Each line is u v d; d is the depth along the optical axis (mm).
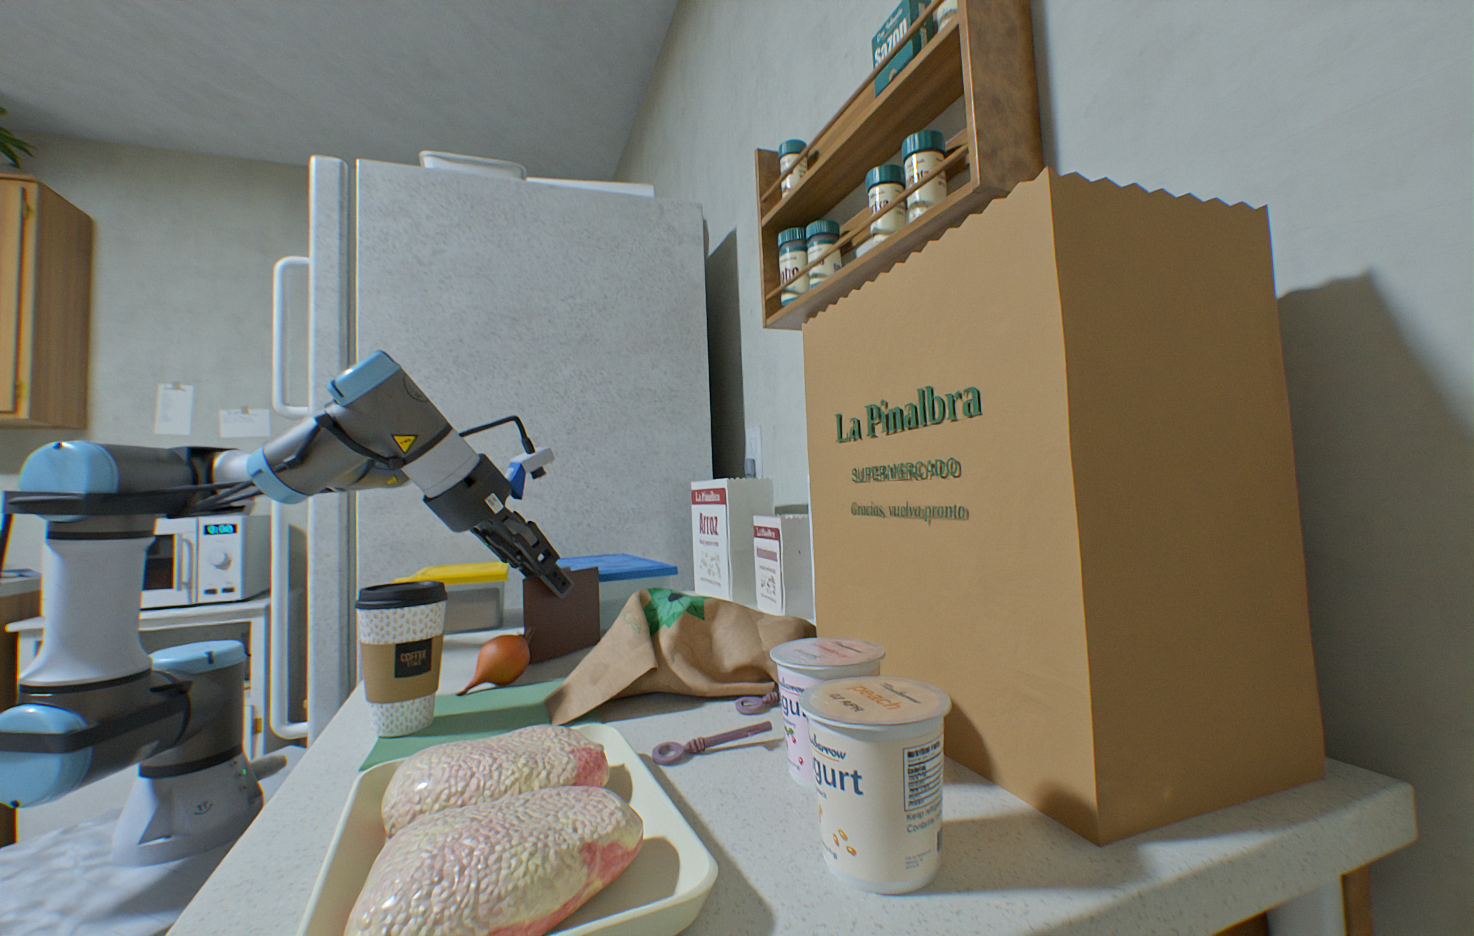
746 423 1319
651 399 1237
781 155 991
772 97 1169
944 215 622
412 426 591
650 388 1238
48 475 570
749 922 253
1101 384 317
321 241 1052
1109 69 530
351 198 1085
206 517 1981
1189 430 337
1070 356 311
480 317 1134
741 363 1340
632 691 533
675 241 1280
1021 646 338
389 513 1058
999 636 355
